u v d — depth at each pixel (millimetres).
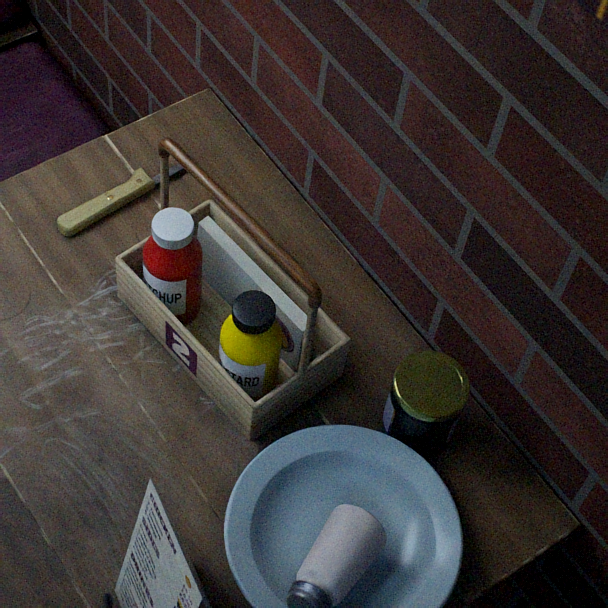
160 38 1575
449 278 1229
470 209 1139
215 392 1243
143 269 1246
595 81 916
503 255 1127
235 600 1150
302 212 1406
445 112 1103
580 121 951
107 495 1200
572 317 1079
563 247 1044
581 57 918
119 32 1686
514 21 965
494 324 1195
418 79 1116
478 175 1103
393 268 1320
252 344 1164
